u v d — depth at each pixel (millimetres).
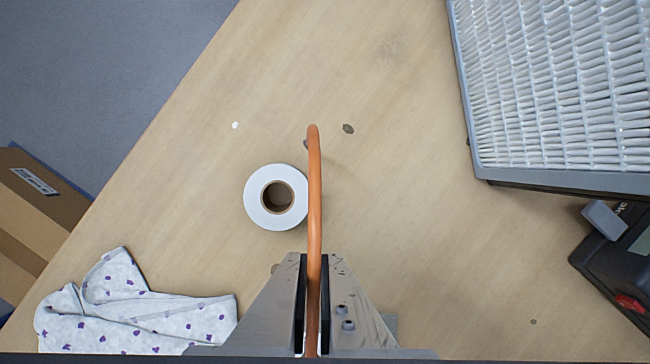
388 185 430
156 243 419
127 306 404
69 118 1274
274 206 408
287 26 417
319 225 124
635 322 439
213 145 418
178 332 403
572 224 444
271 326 89
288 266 120
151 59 1280
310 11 418
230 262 424
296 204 369
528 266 443
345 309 95
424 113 429
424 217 434
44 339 389
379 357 74
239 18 414
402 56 425
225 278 425
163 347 387
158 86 1285
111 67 1275
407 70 426
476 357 444
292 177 368
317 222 124
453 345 442
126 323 407
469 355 443
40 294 415
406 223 433
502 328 444
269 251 426
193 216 420
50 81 1266
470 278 440
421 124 429
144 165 415
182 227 420
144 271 420
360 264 432
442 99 429
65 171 1280
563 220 443
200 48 1287
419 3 424
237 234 423
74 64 1268
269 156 422
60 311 410
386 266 434
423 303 438
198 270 423
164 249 420
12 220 1021
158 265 420
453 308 440
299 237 427
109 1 1265
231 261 424
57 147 1276
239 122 418
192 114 415
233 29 414
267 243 426
